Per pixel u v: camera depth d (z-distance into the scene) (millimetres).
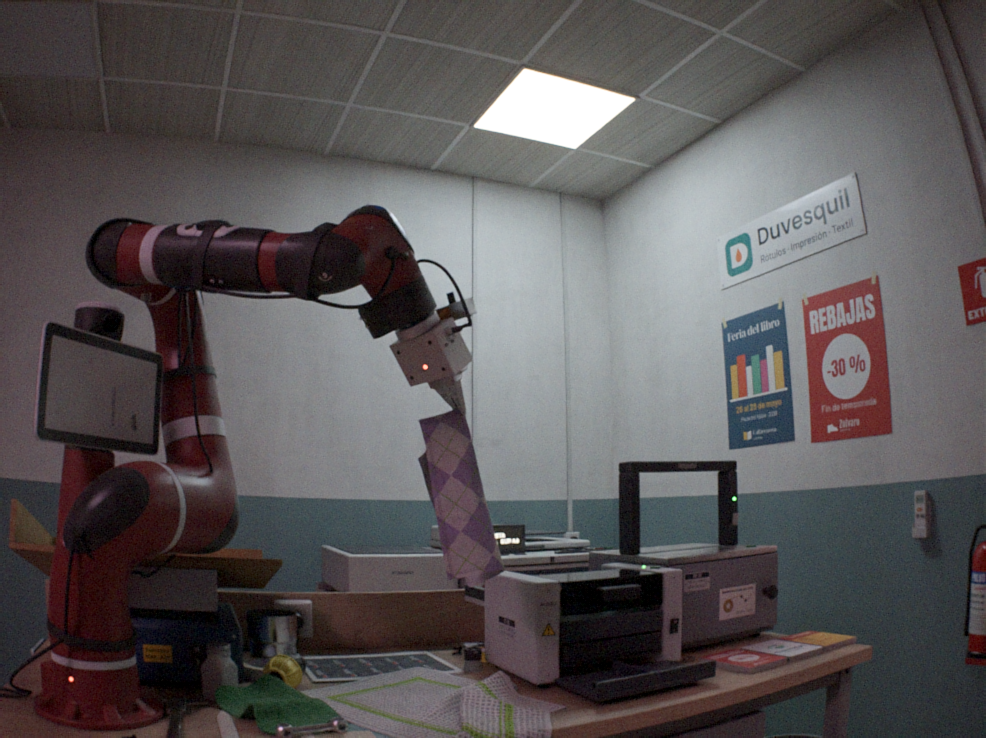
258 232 904
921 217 2210
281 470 3307
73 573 809
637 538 1545
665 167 3734
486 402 3790
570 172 3931
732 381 3164
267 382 3352
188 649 1053
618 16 2509
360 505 3430
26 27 2201
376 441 3520
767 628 1497
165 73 2752
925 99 2156
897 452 2273
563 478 3893
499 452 3770
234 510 1041
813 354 2708
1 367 2816
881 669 2174
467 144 3607
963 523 1961
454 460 1066
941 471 2078
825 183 2666
